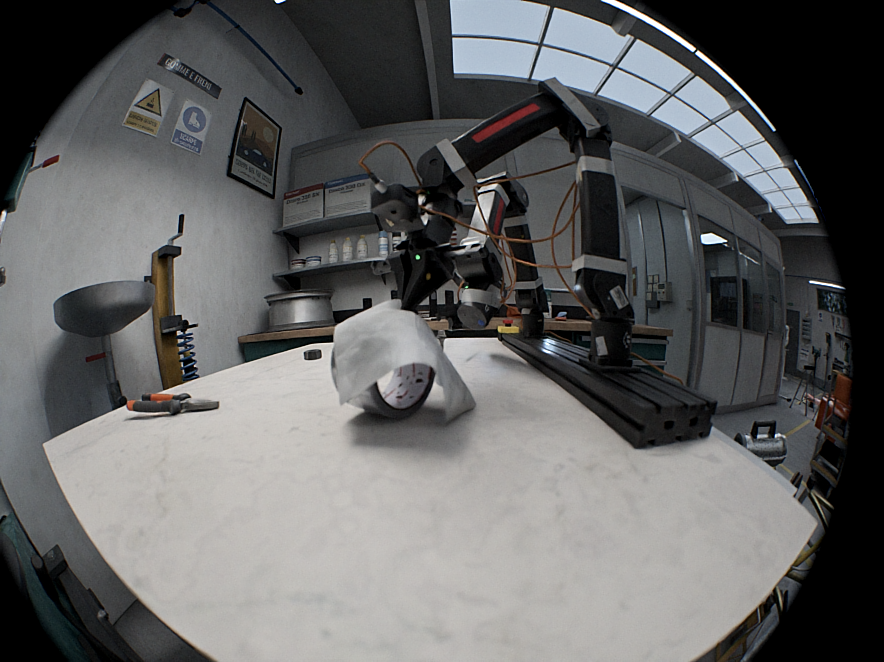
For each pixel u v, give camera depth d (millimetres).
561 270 1704
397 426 275
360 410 326
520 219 540
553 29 782
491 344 884
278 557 110
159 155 587
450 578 100
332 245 1723
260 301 1663
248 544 115
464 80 2102
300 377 524
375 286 1932
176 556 91
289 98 1388
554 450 203
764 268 1024
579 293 313
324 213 1697
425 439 244
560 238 1643
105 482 129
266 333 1384
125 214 550
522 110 238
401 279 325
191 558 94
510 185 477
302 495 164
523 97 2275
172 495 142
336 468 199
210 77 559
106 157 304
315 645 65
